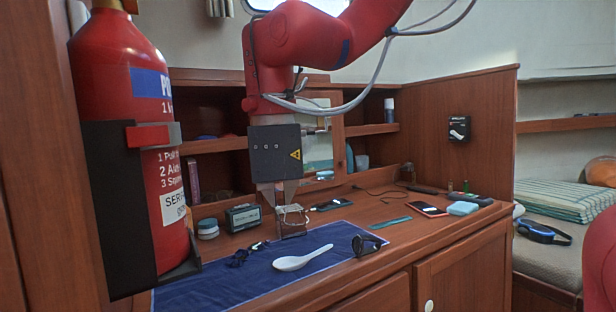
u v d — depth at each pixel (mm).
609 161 1536
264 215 958
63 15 319
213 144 848
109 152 220
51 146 160
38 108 156
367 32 362
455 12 1229
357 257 627
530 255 955
